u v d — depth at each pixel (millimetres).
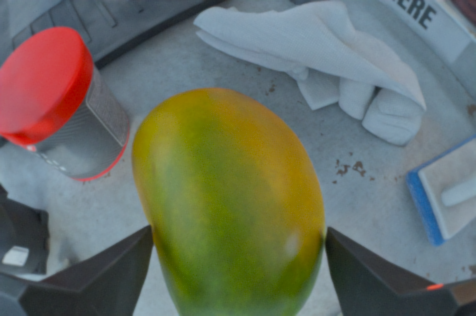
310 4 183
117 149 203
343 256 101
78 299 65
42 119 122
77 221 198
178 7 265
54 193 205
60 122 134
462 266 185
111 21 259
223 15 212
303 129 225
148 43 254
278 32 177
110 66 245
